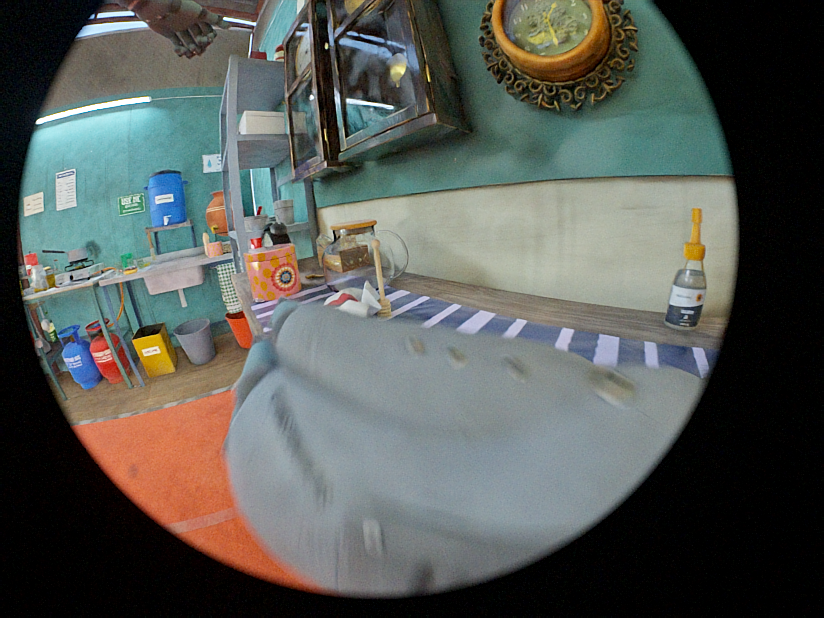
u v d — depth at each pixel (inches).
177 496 13.99
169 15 6.85
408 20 10.85
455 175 15.82
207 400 37.37
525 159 11.81
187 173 60.20
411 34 11.03
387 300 12.44
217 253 53.85
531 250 12.92
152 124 50.33
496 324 10.13
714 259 4.11
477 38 11.78
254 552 9.89
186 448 23.65
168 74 50.83
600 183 9.06
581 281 10.57
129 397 30.64
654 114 5.58
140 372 41.02
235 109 26.23
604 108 7.61
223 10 56.32
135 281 49.96
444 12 12.79
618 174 7.89
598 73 6.67
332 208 31.25
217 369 49.16
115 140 42.66
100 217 41.81
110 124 40.43
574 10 5.88
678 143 4.94
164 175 47.15
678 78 3.86
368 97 19.89
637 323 6.50
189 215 61.62
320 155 21.88
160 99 50.49
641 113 6.13
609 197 8.79
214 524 12.06
